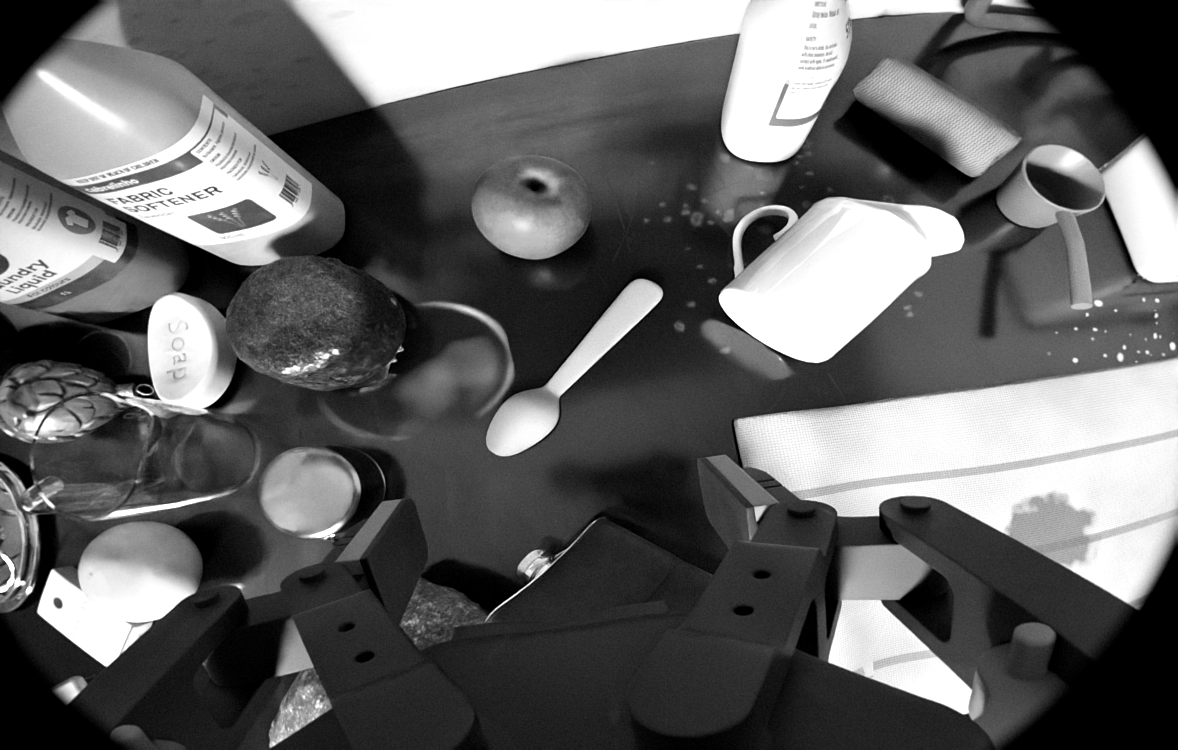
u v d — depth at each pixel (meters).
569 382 0.326
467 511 0.321
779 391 0.314
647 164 0.353
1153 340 0.291
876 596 0.091
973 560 0.072
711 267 0.334
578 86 0.373
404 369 0.344
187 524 0.340
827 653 0.083
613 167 0.356
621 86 0.369
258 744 0.304
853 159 0.338
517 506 0.318
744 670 0.051
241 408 0.352
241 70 0.326
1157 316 0.293
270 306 0.296
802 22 0.229
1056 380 0.291
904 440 0.295
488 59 0.364
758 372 0.318
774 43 0.243
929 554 0.079
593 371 0.329
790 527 0.093
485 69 0.374
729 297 0.286
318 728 0.058
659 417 0.319
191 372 0.332
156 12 0.259
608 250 0.344
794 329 0.270
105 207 0.307
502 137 0.371
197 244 0.325
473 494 0.323
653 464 0.314
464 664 0.068
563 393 0.329
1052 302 0.305
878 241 0.253
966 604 0.071
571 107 0.369
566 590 0.265
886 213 0.253
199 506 0.341
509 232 0.296
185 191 0.257
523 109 0.374
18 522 0.345
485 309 0.346
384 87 0.374
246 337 0.294
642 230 0.344
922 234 0.259
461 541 0.318
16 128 0.192
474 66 0.368
